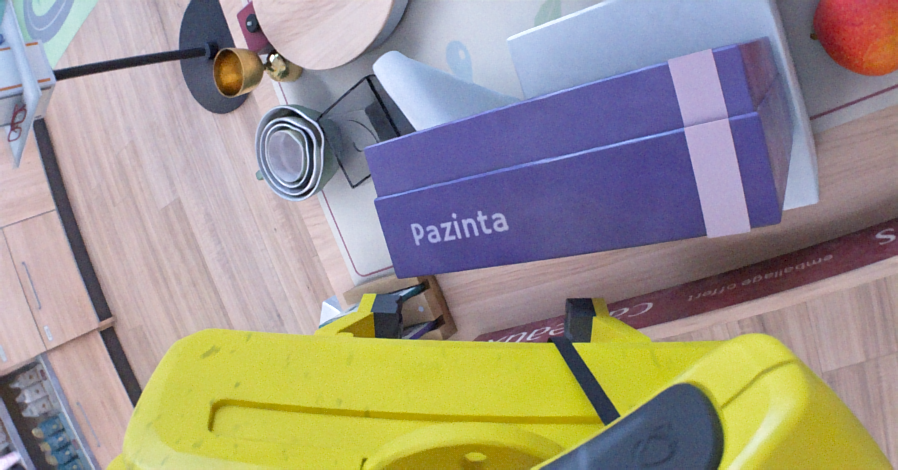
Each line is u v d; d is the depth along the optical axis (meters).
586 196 0.205
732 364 0.073
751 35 0.309
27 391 2.400
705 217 0.185
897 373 1.085
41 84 1.329
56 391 2.476
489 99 0.462
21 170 2.588
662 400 0.078
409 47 0.616
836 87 0.419
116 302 2.777
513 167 0.218
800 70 0.431
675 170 0.187
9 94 1.255
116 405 2.704
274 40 0.648
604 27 0.353
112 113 2.373
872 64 0.350
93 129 2.499
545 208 0.215
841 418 0.064
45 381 2.482
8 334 2.330
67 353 2.586
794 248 0.468
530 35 0.379
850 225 0.437
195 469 0.137
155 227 2.382
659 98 0.186
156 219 2.362
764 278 0.445
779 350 0.070
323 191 0.728
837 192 0.438
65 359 2.568
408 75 0.366
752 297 0.422
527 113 0.211
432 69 0.394
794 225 0.464
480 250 0.233
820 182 0.444
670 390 0.078
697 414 0.071
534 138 0.212
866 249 0.390
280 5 0.631
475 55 0.580
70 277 2.669
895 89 0.392
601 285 0.572
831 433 0.062
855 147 0.421
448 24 0.586
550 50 0.375
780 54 0.303
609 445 0.080
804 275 0.410
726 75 0.173
